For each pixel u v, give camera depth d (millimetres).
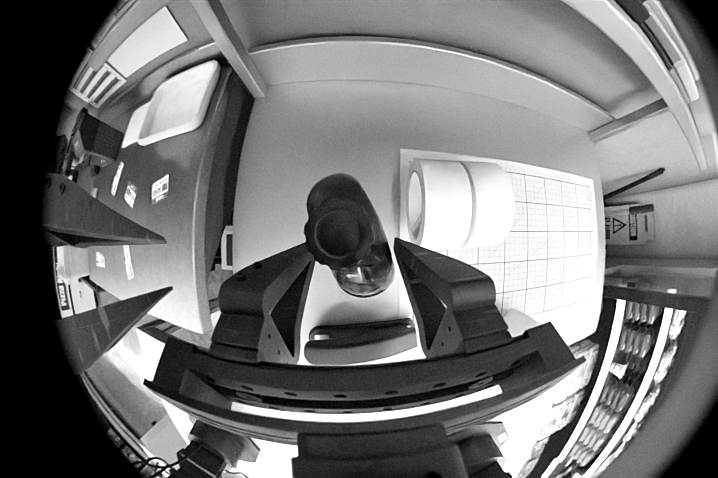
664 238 721
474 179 218
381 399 65
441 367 57
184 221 207
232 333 53
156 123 193
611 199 1214
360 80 316
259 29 188
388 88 322
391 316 301
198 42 155
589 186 376
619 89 238
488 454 249
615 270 779
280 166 290
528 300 333
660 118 239
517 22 191
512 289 329
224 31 131
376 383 51
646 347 429
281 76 275
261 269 78
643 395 314
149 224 191
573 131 384
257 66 236
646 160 479
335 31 230
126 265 171
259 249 279
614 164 608
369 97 317
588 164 385
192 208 210
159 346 227
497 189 218
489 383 72
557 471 547
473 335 66
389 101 321
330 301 290
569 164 372
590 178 382
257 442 247
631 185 678
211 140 229
